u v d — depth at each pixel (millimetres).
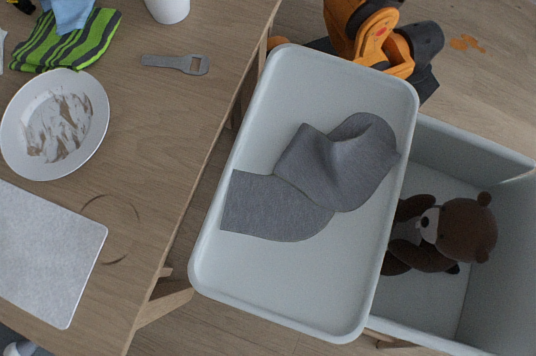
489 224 399
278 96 511
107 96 504
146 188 468
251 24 531
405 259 497
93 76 513
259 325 1126
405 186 636
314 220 462
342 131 493
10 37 540
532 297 433
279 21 1415
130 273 441
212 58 517
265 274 449
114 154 481
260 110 506
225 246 458
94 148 463
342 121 500
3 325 690
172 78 509
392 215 451
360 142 486
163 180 471
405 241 514
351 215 466
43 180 452
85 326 425
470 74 1348
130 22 537
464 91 1328
